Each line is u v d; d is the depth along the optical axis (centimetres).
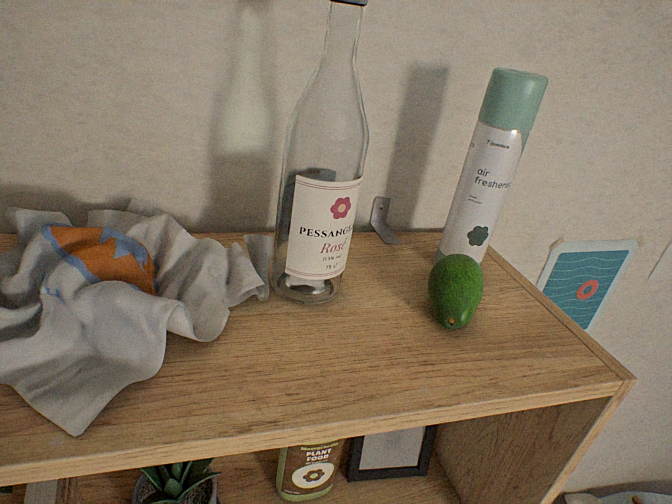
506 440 56.3
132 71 45.2
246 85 48.9
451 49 53.0
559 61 57.7
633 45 59.5
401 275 51.6
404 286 49.6
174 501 50.5
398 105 54.9
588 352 43.8
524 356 41.9
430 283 44.8
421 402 35.0
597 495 144.4
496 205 48.0
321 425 31.8
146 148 49.5
